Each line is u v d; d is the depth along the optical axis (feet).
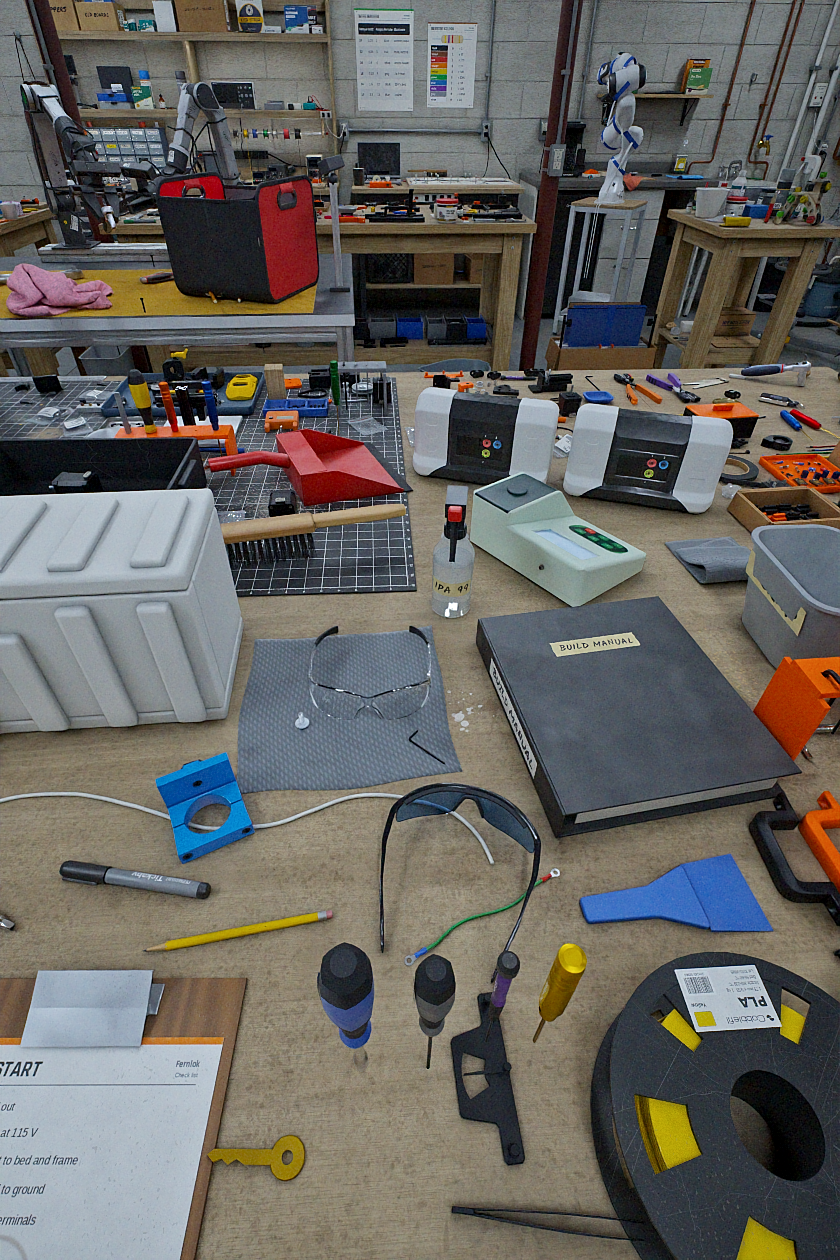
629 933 1.706
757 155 15.380
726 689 2.233
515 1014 1.552
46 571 1.834
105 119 14.231
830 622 2.183
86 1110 1.390
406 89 14.170
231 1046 1.487
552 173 9.432
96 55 13.514
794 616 2.293
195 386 3.988
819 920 1.736
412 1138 1.365
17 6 12.952
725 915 1.736
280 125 14.477
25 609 1.863
